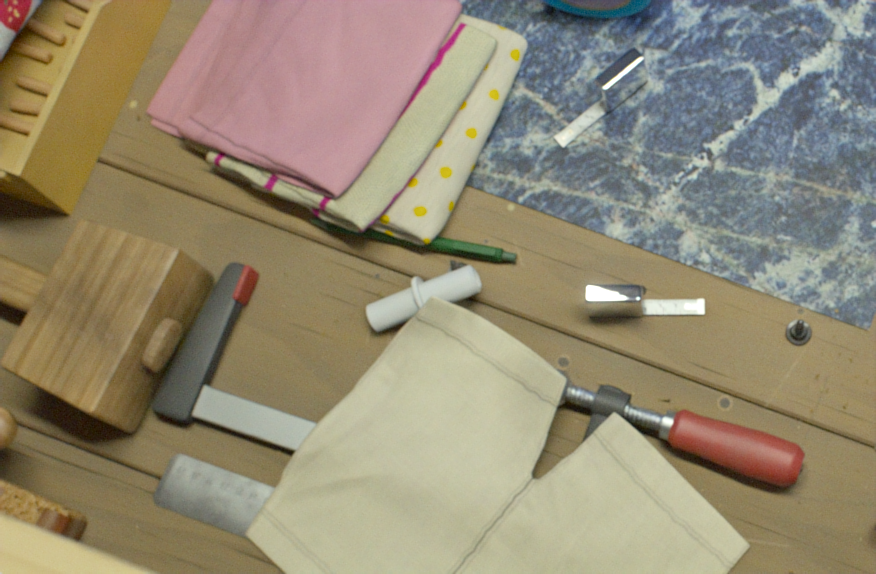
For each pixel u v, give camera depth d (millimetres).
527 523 921
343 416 941
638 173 997
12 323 967
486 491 926
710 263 981
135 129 1002
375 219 951
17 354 901
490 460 935
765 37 1023
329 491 933
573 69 1015
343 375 960
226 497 938
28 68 1009
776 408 960
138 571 464
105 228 922
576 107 1008
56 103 928
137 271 912
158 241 921
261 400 956
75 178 976
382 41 983
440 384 957
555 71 1015
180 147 999
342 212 948
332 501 933
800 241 986
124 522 935
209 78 1002
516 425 942
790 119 1008
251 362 962
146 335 913
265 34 994
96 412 892
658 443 952
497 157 998
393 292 975
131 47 993
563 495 921
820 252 984
